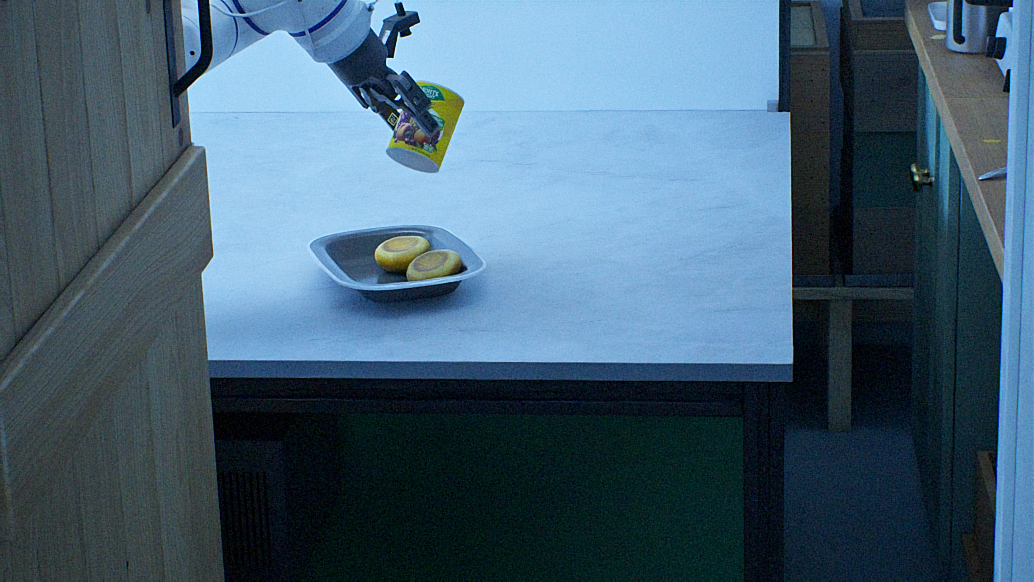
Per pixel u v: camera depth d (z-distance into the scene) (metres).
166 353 2.484
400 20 3.073
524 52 4.063
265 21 2.975
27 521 1.923
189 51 2.834
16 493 1.892
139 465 2.368
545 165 3.737
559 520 3.645
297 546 3.441
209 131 4.024
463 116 4.072
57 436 2.008
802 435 4.599
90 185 2.190
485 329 2.971
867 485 4.350
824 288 4.511
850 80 4.679
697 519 3.633
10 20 1.948
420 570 3.484
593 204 3.511
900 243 4.489
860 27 4.368
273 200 3.588
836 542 4.110
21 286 1.974
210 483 2.693
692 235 3.340
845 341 4.548
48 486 1.981
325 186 3.657
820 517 4.216
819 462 4.464
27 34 1.995
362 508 3.715
